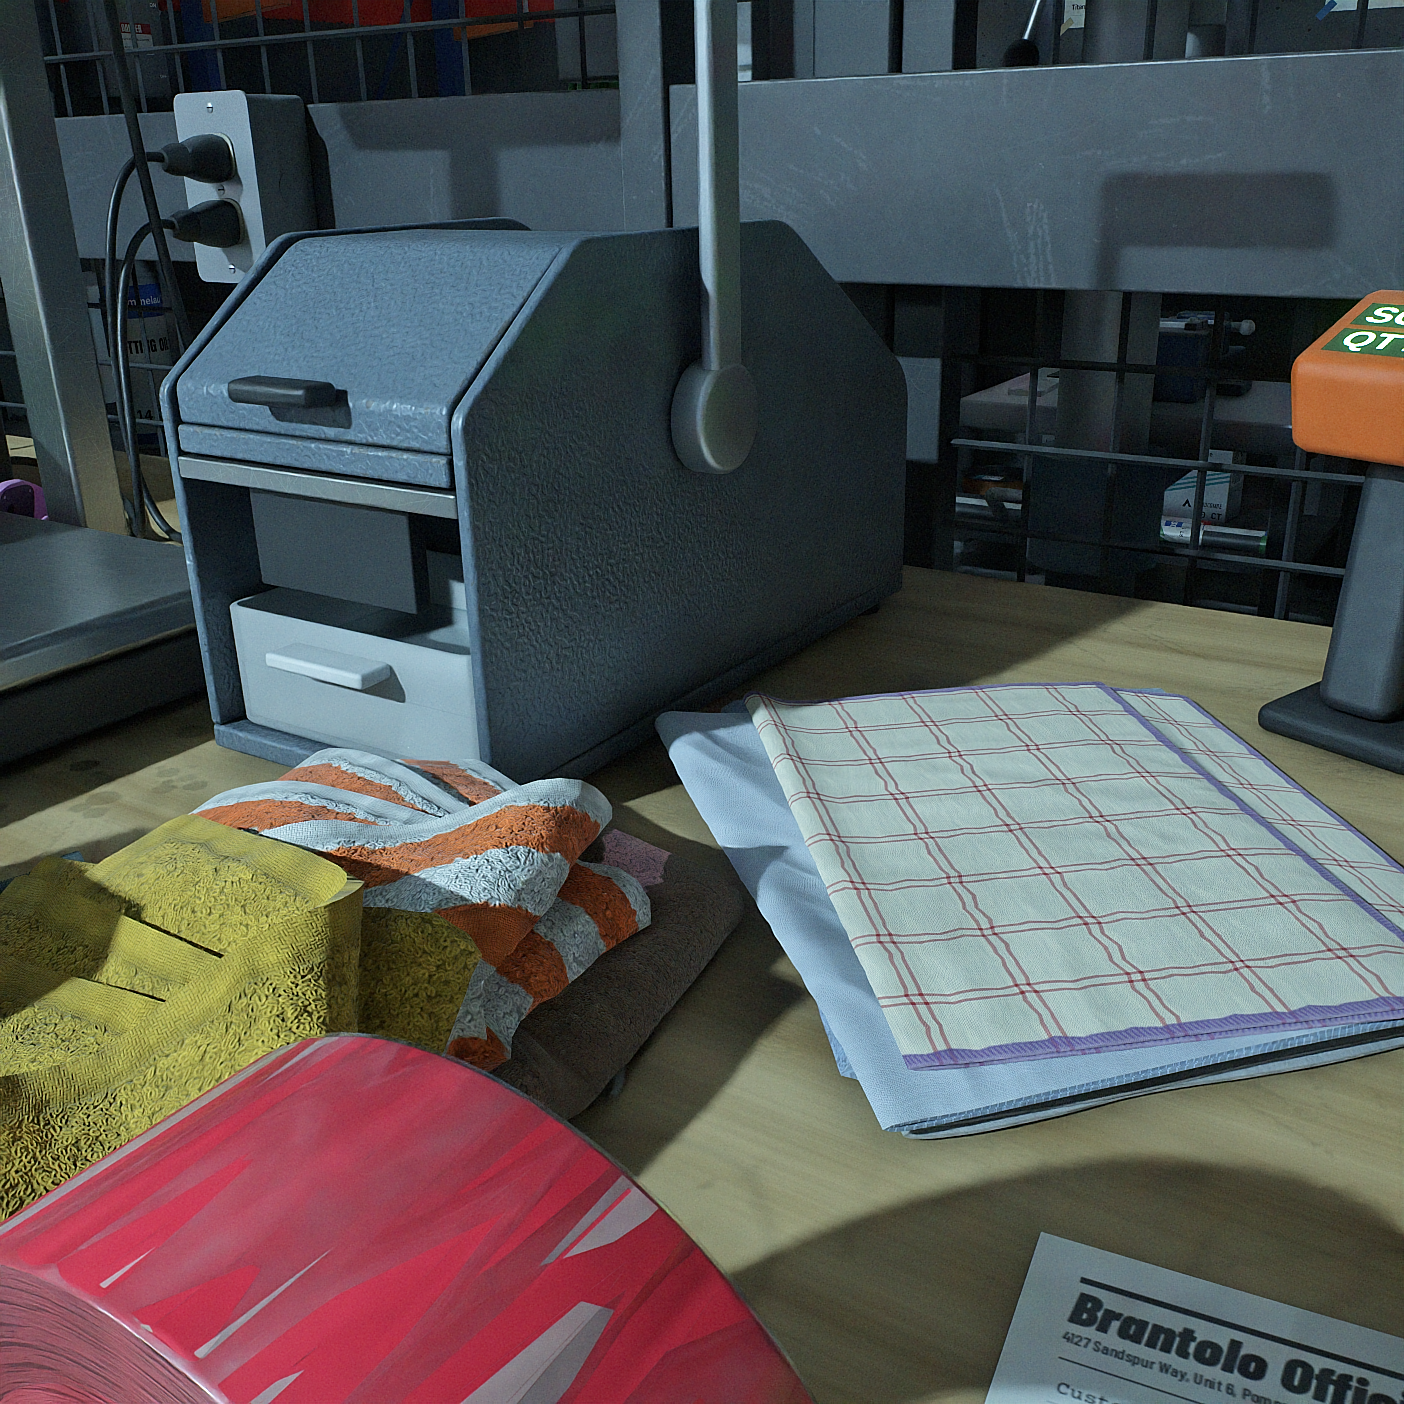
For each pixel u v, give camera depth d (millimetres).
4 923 354
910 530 857
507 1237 148
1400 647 530
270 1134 160
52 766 564
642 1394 141
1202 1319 285
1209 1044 355
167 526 897
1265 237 616
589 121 785
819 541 652
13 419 1797
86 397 715
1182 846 449
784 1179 329
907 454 842
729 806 479
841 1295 295
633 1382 142
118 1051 286
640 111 760
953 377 829
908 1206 319
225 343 511
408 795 418
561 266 462
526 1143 159
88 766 563
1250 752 543
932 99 676
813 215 729
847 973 384
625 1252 151
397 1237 145
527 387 458
